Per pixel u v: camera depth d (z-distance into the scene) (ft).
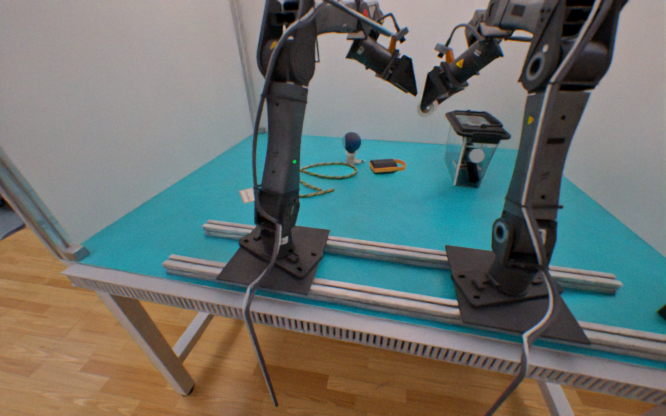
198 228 2.216
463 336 1.423
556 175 1.275
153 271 1.801
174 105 2.792
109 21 2.079
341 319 1.506
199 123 3.189
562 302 1.467
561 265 1.867
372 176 3.088
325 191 2.710
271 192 1.514
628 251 1.996
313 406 3.192
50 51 1.744
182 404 3.204
